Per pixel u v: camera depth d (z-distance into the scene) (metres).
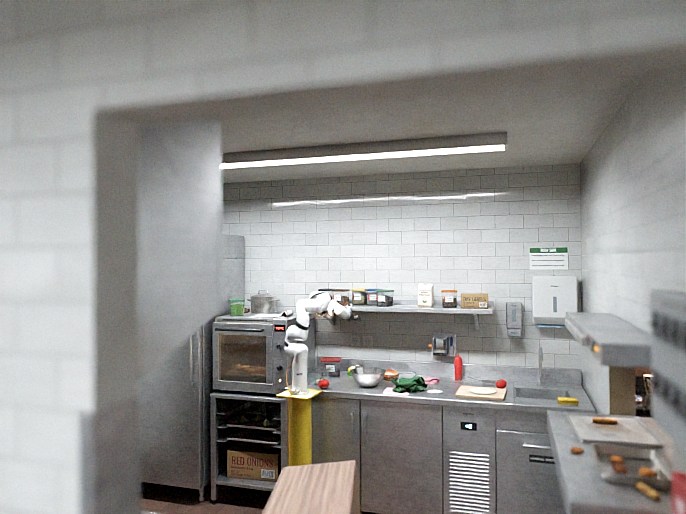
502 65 0.755
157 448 3.894
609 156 2.620
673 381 1.340
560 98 2.220
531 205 3.808
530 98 2.217
